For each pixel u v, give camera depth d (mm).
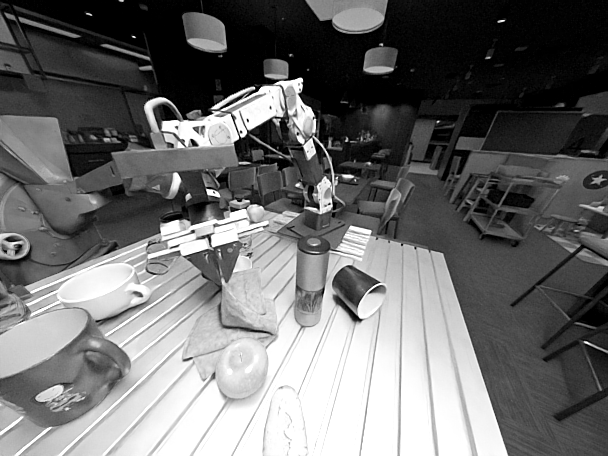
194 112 320
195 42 2253
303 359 345
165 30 3996
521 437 935
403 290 512
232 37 4146
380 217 2292
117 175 997
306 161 530
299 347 364
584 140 8570
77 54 4064
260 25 3602
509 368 1217
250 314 329
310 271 329
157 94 6445
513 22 3099
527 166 2982
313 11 3006
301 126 456
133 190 281
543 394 1100
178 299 450
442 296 499
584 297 1439
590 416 1021
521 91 7233
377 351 364
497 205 2620
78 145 3059
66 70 3988
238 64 4963
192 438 251
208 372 307
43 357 276
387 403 294
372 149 8367
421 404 295
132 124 6056
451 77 6011
